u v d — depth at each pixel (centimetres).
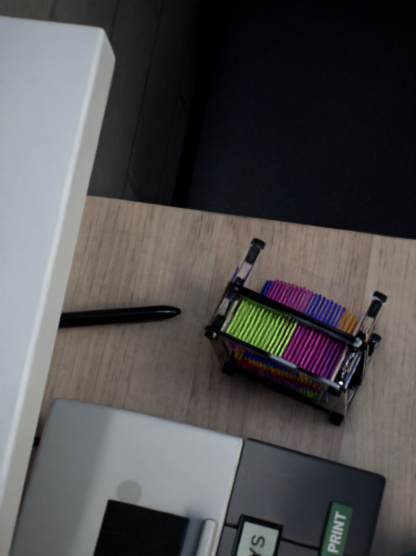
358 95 188.9
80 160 37.2
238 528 72.3
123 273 90.5
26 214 36.4
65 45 37.7
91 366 88.8
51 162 36.7
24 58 37.7
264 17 194.0
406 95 188.1
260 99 190.4
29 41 37.9
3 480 34.4
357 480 74.8
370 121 187.6
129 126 143.5
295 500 73.6
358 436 85.6
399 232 182.5
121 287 90.2
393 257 88.7
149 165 157.9
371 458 85.1
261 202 185.9
